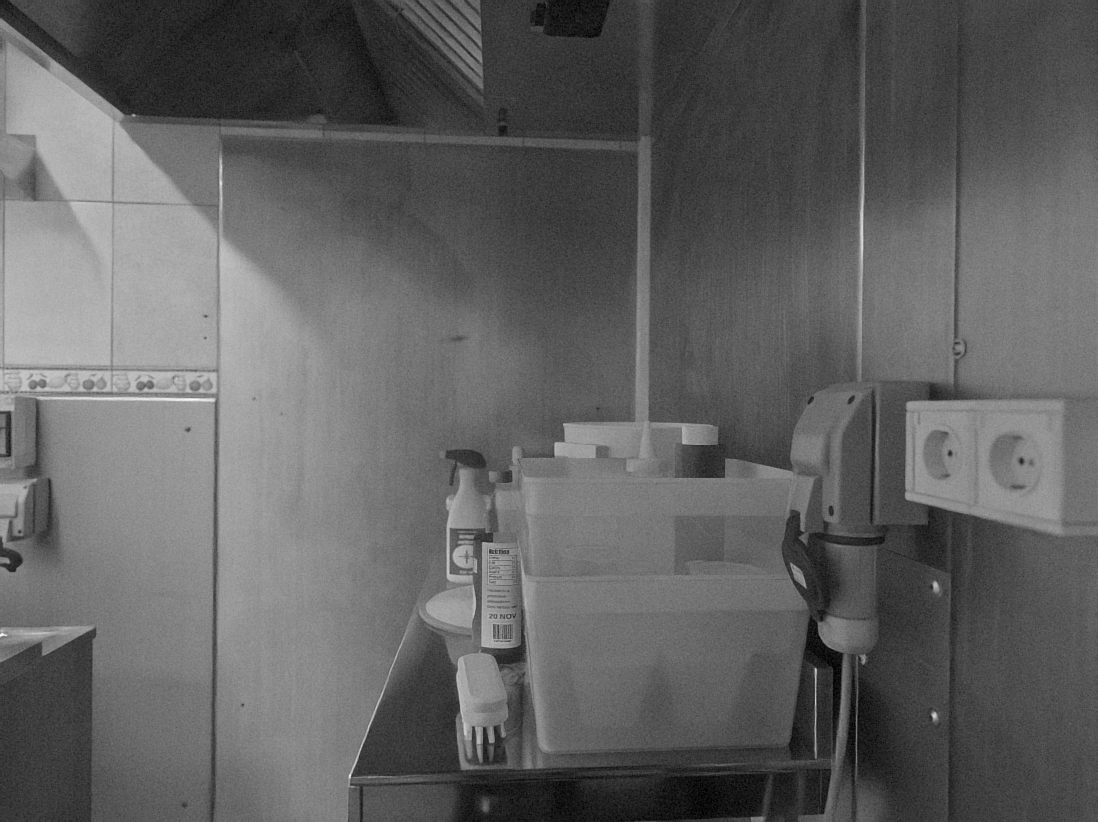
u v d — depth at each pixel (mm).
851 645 625
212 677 1675
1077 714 451
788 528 648
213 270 1670
